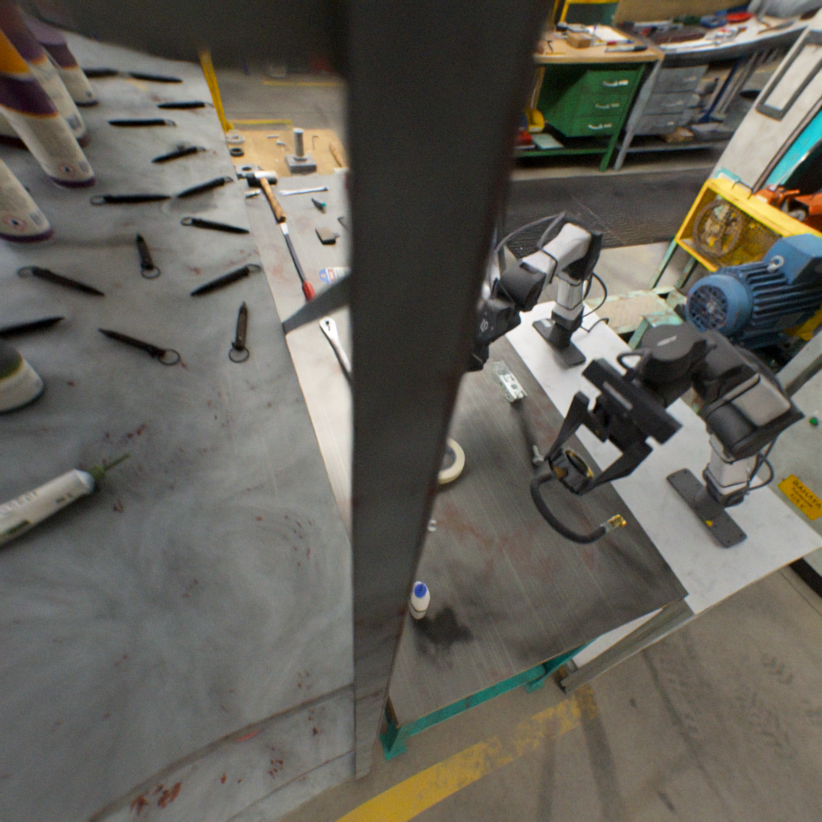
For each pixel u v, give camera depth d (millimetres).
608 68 3711
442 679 798
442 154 103
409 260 120
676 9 4278
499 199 117
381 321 132
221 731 441
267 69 85
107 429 628
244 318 779
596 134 4072
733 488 998
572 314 1309
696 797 1479
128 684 456
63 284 784
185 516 566
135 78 1337
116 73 1322
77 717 442
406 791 1380
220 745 448
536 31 93
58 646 472
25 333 717
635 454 599
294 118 4318
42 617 486
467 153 105
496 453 1111
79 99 1178
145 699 450
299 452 641
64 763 428
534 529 997
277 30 82
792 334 2331
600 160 4553
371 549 242
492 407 1202
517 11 89
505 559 947
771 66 7071
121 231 908
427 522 244
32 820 414
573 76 3804
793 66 2807
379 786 1380
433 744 1456
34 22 76
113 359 705
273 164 2095
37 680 457
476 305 141
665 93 4034
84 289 779
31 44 988
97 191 981
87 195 967
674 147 4480
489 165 109
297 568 543
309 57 86
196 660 473
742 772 1537
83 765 426
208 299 815
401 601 323
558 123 4070
